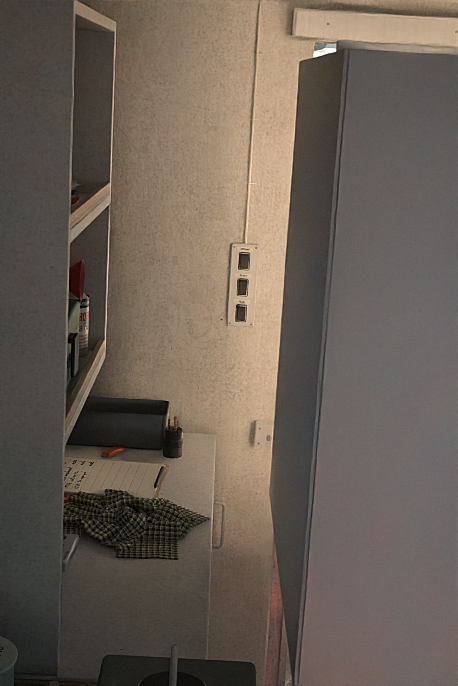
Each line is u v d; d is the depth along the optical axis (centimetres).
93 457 257.7
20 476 155.7
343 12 255.7
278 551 205.9
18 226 147.4
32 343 151.2
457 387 152.4
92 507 220.0
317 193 167.8
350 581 159.1
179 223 272.4
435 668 162.5
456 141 144.5
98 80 193.6
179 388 282.3
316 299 160.6
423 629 161.0
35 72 142.7
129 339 279.3
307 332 171.8
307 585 159.1
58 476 155.7
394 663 162.2
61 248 148.1
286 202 271.1
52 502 156.6
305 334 175.0
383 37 257.0
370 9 260.4
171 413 283.9
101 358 200.1
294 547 174.1
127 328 278.6
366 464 154.9
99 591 190.7
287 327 213.6
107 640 174.3
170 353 280.2
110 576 196.7
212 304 277.2
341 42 155.1
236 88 264.7
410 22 256.2
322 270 154.4
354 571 158.7
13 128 144.4
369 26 256.4
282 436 211.3
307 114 193.9
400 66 142.1
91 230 199.8
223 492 288.9
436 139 144.4
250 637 298.7
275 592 241.0
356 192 145.9
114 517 217.0
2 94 143.4
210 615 297.2
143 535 213.6
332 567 158.5
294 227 209.7
